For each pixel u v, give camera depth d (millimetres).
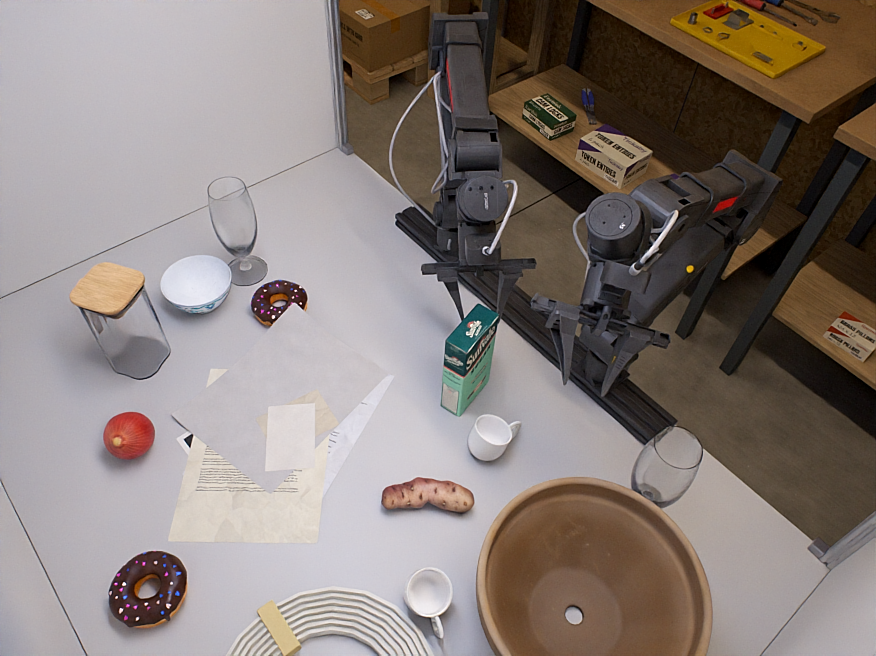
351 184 1482
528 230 2601
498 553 898
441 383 1169
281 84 1357
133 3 1081
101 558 960
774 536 1022
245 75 1292
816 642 696
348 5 2927
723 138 2484
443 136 1068
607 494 932
